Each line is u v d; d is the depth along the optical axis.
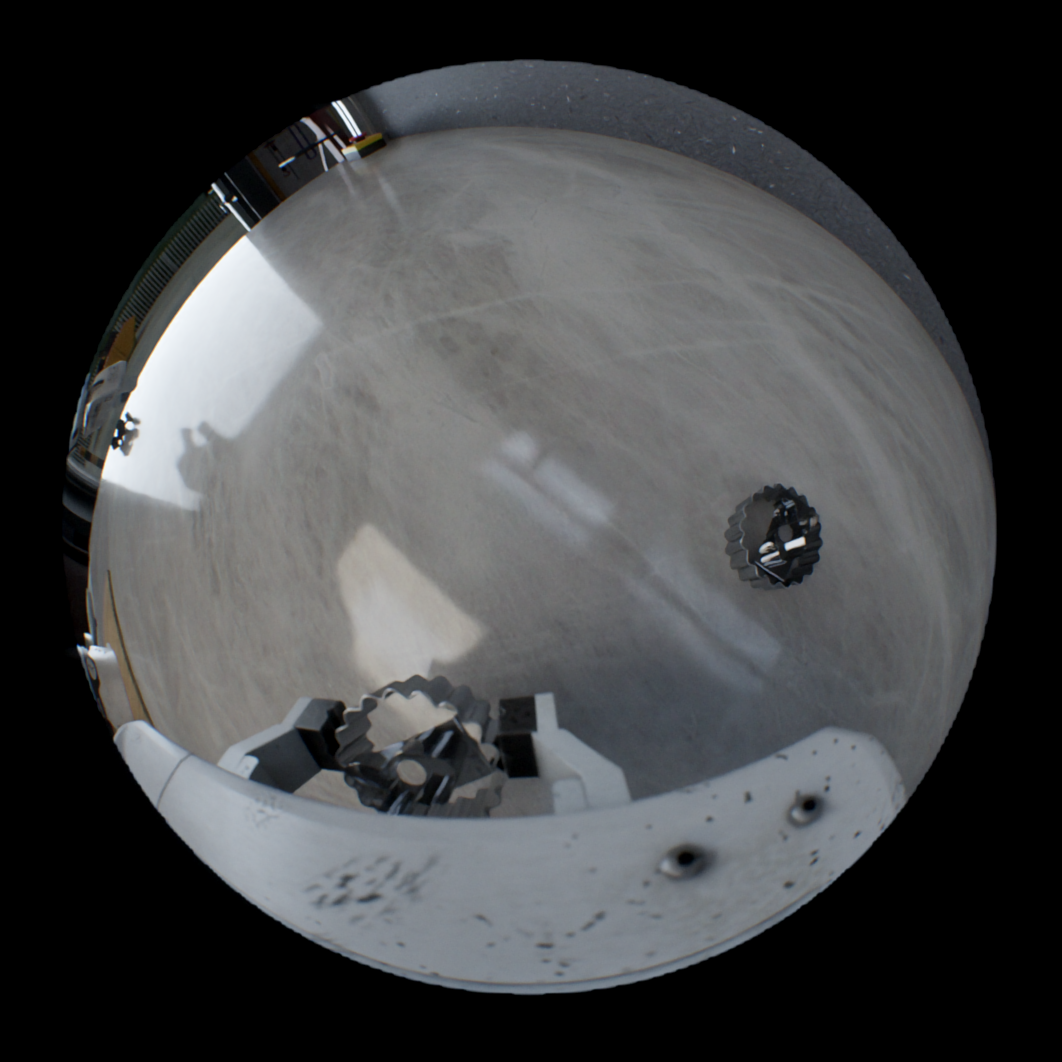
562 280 0.210
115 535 0.278
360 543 0.193
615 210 0.224
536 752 0.079
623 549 0.172
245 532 0.210
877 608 0.140
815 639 0.146
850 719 0.129
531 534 0.179
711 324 0.189
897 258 0.103
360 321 0.231
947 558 0.127
